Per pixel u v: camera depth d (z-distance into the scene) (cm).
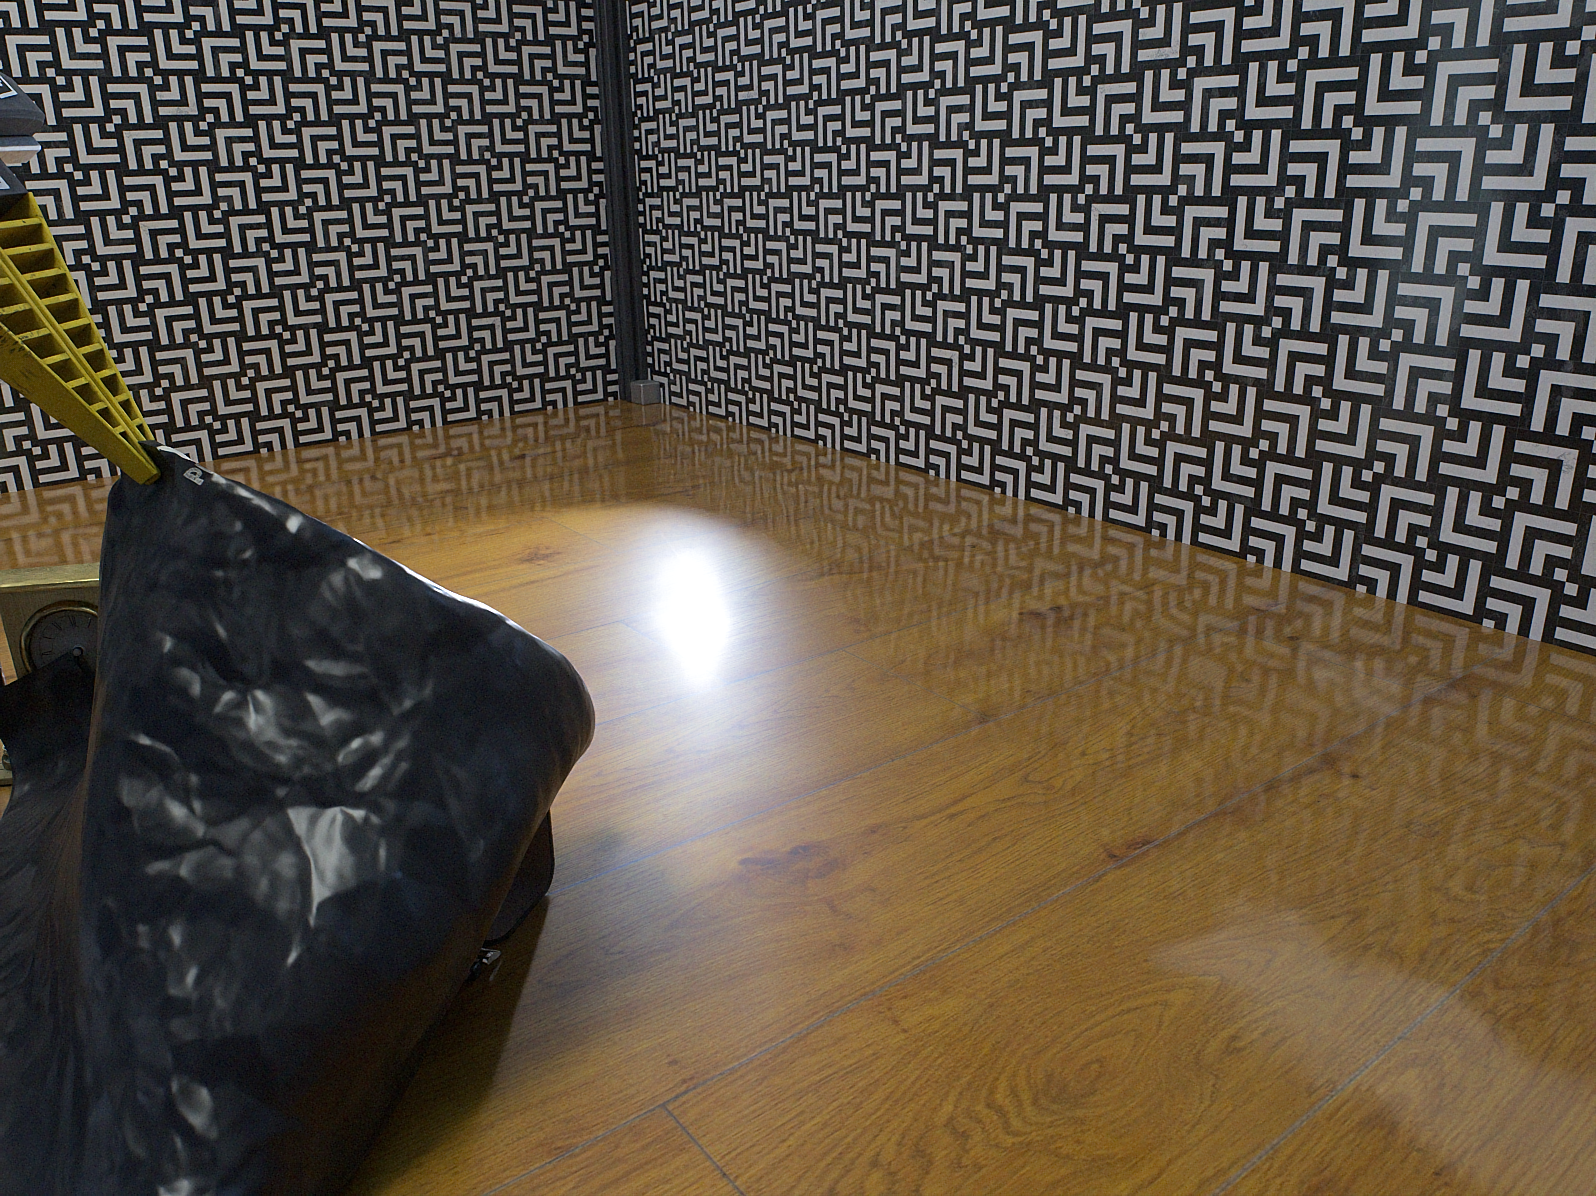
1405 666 68.6
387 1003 34.2
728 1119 36.9
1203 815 53.5
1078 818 53.5
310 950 34.1
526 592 84.0
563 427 138.3
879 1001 42.0
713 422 139.1
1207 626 75.2
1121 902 47.3
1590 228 64.4
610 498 107.7
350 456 126.6
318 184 125.6
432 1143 36.1
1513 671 67.5
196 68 115.8
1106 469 96.3
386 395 136.1
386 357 134.9
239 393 126.4
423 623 38.6
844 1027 40.8
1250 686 66.5
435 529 99.5
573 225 144.3
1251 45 78.0
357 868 35.4
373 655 37.8
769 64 119.2
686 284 140.8
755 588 83.8
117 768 36.9
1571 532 68.9
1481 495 72.7
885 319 113.8
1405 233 72.8
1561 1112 35.9
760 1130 36.4
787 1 114.8
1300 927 45.4
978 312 103.8
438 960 35.7
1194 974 43.0
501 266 140.2
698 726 63.3
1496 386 70.5
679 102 133.5
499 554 92.6
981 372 105.1
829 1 110.0
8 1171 33.9
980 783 56.8
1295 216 78.4
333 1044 33.2
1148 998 41.8
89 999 35.1
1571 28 62.9
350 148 126.6
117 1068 33.5
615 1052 39.8
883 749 60.3
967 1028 40.6
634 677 69.5
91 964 35.3
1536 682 66.0
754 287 129.8
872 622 77.1
